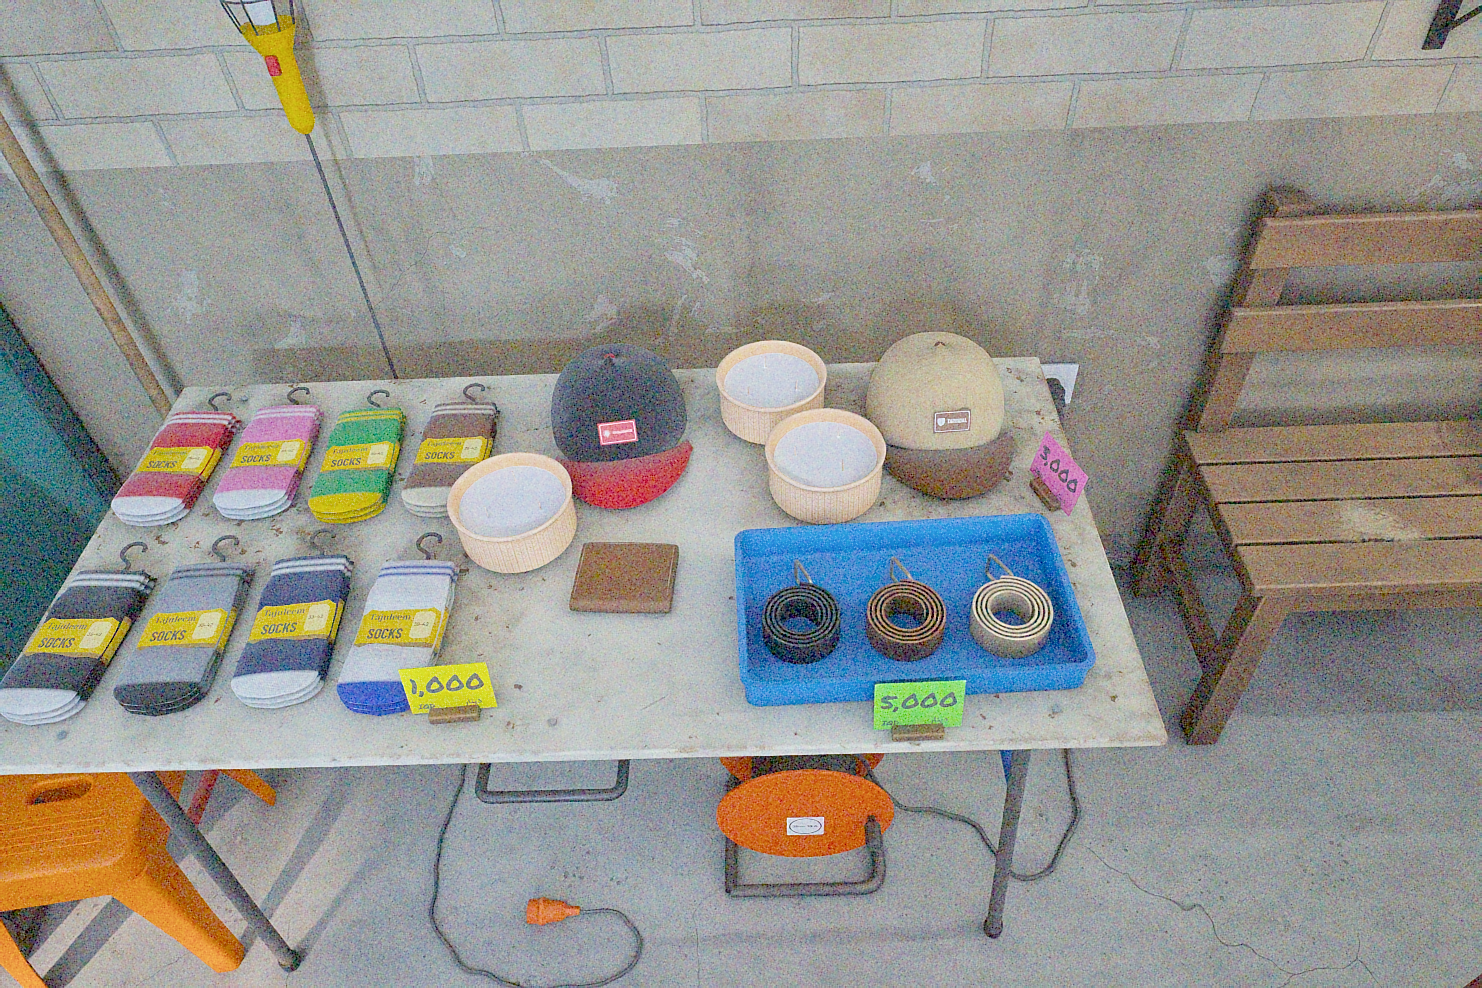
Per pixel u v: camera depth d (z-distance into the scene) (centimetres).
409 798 175.4
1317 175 143.4
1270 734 177.1
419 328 161.7
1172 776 172.2
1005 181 143.9
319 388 140.1
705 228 149.1
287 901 163.3
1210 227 149.2
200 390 140.9
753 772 154.8
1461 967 148.7
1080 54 131.2
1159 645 191.3
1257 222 148.7
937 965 152.0
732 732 98.7
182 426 131.1
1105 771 173.4
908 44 130.2
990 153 140.8
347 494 120.5
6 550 158.3
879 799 147.7
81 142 139.3
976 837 166.0
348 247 143.6
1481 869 158.8
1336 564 147.3
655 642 106.8
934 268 154.1
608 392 121.2
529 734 99.5
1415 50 130.9
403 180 143.4
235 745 100.0
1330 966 149.6
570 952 155.7
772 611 104.3
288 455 126.7
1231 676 161.2
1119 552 201.0
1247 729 177.9
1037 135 139.0
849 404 132.8
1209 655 169.1
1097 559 112.2
